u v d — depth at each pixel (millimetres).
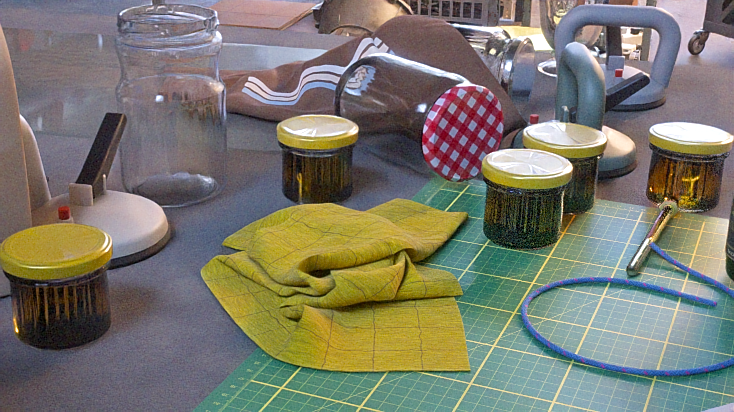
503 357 679
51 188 936
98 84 1223
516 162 828
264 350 678
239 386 641
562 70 1056
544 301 752
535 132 898
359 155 1033
